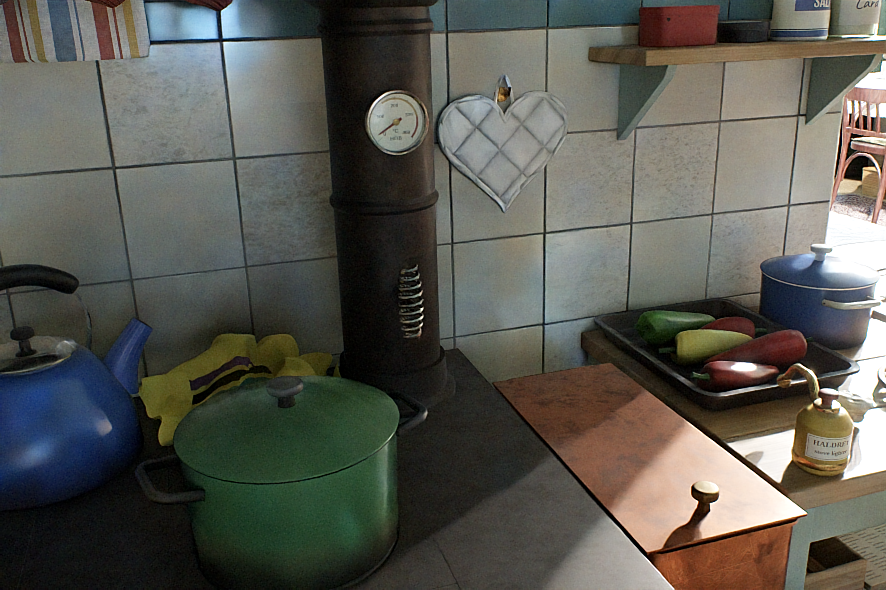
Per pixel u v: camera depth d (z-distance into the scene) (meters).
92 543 0.760
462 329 1.273
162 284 1.113
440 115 1.159
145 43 0.825
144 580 0.708
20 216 1.033
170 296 1.121
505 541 0.745
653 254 1.339
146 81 1.031
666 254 1.346
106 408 0.858
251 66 1.063
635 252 1.327
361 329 0.967
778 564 0.782
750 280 1.416
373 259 0.931
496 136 1.179
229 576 0.682
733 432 1.003
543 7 1.158
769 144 1.344
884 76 5.347
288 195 1.128
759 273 1.417
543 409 0.985
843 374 1.077
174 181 1.076
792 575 0.946
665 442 0.902
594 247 1.301
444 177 1.189
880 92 4.605
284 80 1.080
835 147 1.386
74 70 1.002
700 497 0.766
